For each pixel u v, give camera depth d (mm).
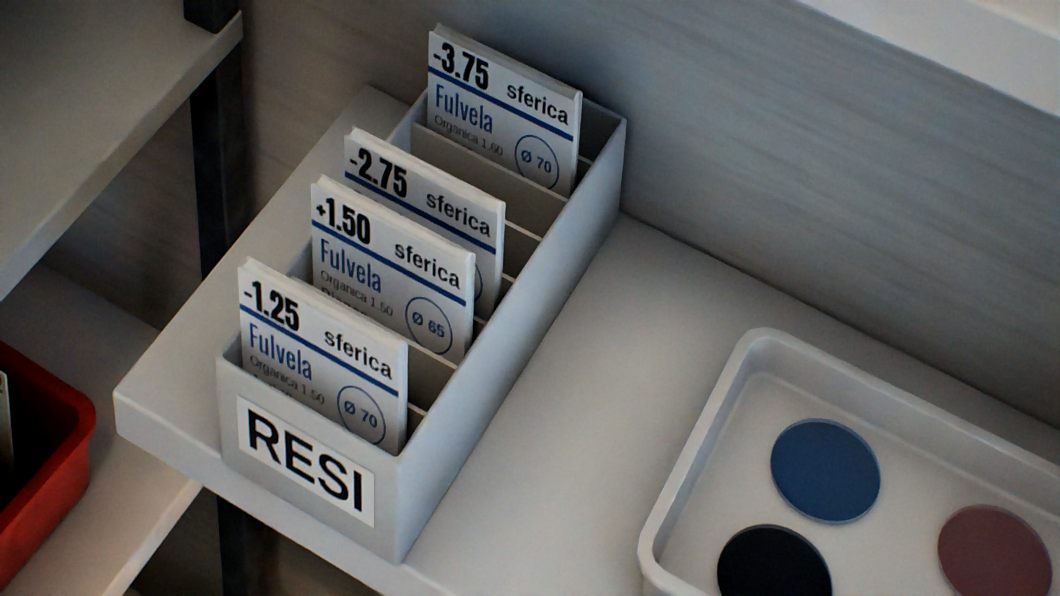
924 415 817
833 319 882
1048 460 834
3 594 1010
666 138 888
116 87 924
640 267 896
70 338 1132
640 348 862
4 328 1134
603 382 847
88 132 902
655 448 824
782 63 833
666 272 895
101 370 1117
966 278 837
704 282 892
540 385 844
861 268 865
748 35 836
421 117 887
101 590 1016
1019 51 514
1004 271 824
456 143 871
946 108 800
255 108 1029
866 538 794
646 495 807
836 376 831
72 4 964
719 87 858
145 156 1099
